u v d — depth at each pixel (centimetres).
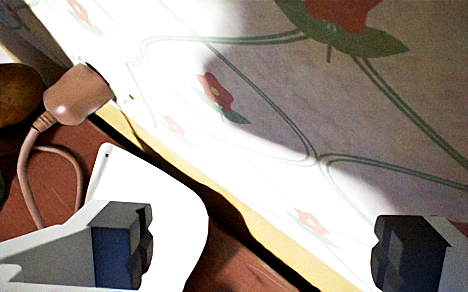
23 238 7.2
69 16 24.1
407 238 7.7
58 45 32.0
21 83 40.1
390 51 8.8
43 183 38.7
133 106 27.0
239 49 13.2
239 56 13.5
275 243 29.8
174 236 30.0
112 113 37.6
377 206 14.4
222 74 15.4
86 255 7.9
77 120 25.5
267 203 23.5
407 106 9.7
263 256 36.7
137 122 32.3
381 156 12.0
